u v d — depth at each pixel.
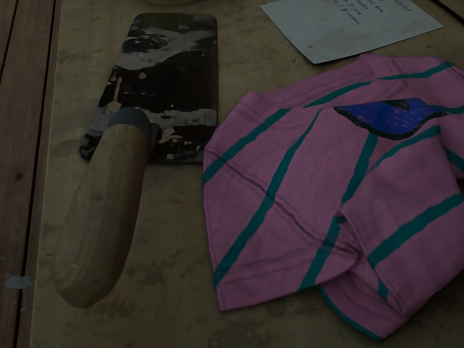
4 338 1.055
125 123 0.294
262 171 0.348
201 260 0.309
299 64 0.455
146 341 0.273
